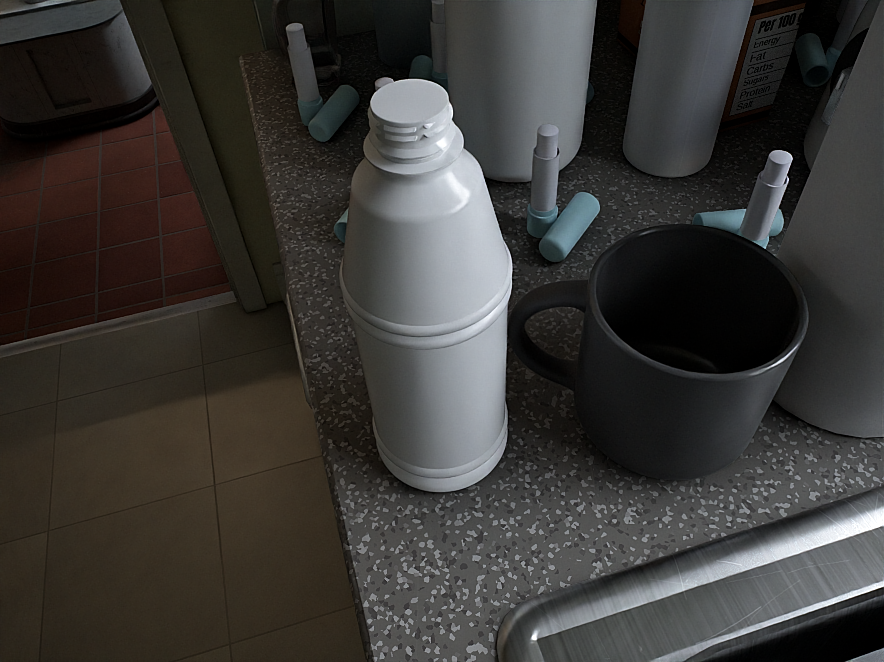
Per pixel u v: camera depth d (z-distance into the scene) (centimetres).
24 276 179.8
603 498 35.5
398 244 24.3
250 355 160.2
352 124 56.9
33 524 136.2
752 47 49.0
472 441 33.0
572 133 49.0
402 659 31.1
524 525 34.8
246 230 153.0
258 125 57.4
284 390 153.6
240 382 155.5
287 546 131.1
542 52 43.0
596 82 59.2
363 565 33.9
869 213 28.8
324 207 50.6
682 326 39.1
